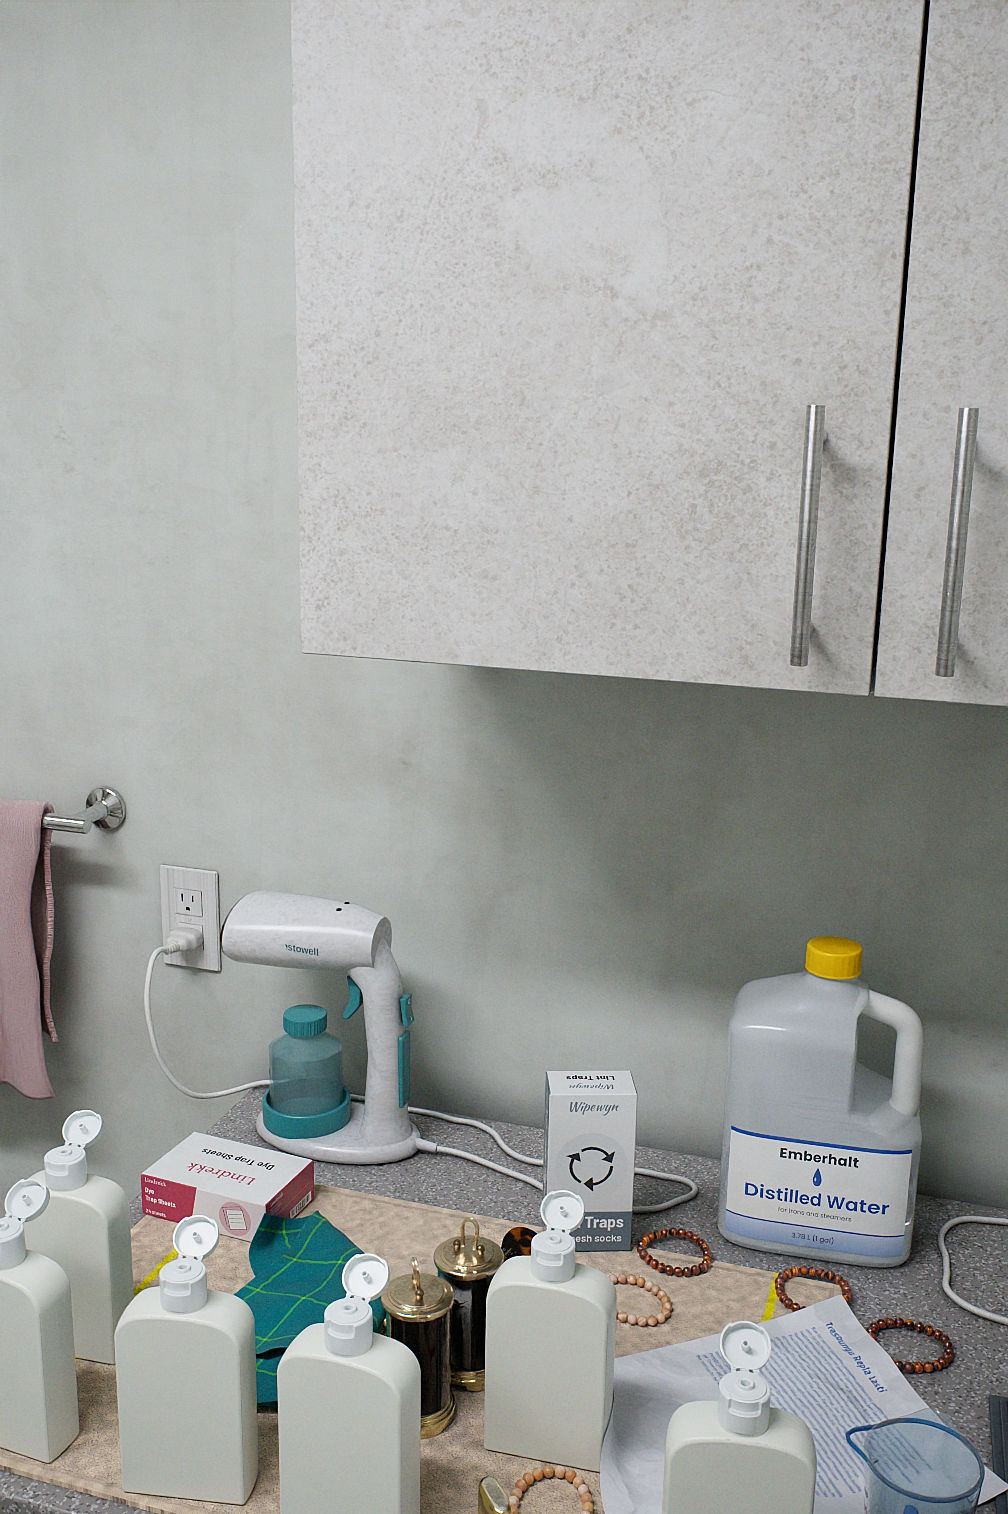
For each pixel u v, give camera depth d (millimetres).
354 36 990
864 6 890
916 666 969
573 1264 979
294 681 1463
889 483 1227
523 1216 1314
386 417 1045
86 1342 1096
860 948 1236
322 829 1492
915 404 932
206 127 1361
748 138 928
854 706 1296
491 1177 1378
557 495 1019
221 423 1424
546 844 1418
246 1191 1264
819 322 939
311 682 1458
